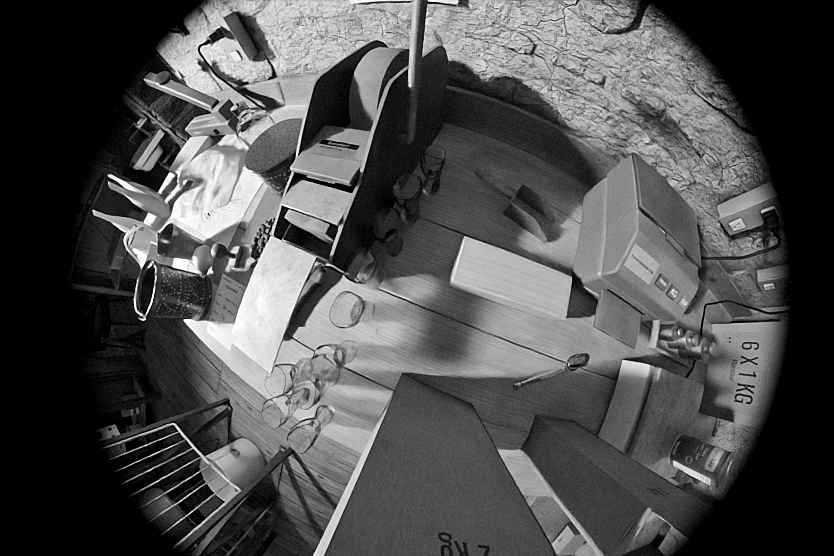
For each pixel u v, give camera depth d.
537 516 0.455
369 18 0.176
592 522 0.093
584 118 0.240
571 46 0.142
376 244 0.326
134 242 0.241
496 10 0.133
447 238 0.328
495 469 0.128
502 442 0.274
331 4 0.146
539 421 0.264
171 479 0.423
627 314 0.252
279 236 0.234
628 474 0.109
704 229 0.234
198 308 0.275
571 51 0.149
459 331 0.305
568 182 0.355
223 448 0.797
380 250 0.324
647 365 0.226
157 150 0.595
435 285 0.316
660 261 0.179
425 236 0.329
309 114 0.176
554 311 0.260
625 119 0.195
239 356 0.289
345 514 0.052
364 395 0.287
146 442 0.710
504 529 0.065
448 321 0.307
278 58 0.259
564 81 0.202
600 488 0.112
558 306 0.261
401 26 0.189
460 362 0.297
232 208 0.339
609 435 0.237
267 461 0.981
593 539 0.078
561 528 0.434
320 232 0.213
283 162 0.201
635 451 0.178
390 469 0.093
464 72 0.258
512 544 0.055
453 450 0.140
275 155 0.200
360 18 0.176
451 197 0.340
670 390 0.193
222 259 0.320
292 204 0.210
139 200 0.227
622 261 0.197
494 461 0.140
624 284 0.214
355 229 0.239
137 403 0.695
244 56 0.206
